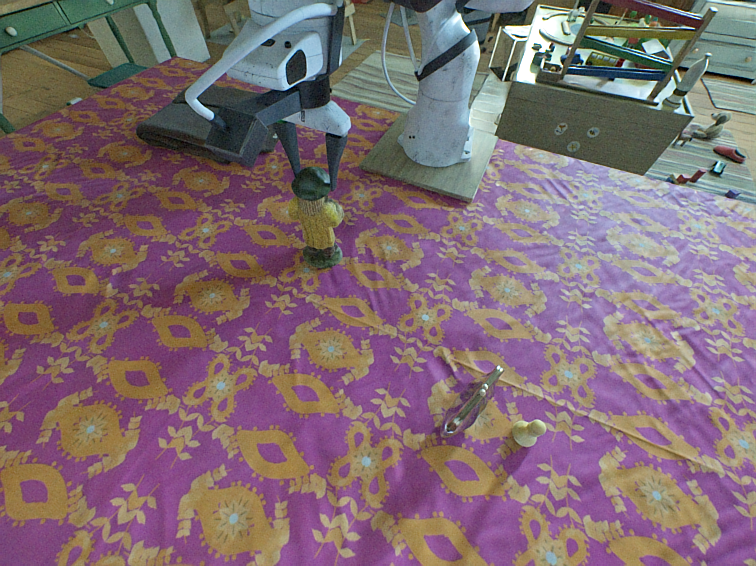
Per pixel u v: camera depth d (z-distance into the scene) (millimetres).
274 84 288
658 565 351
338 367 468
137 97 906
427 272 576
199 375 455
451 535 360
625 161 1624
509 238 633
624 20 2171
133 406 428
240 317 511
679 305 553
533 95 1552
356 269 575
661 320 534
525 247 620
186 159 746
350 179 724
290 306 526
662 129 1468
